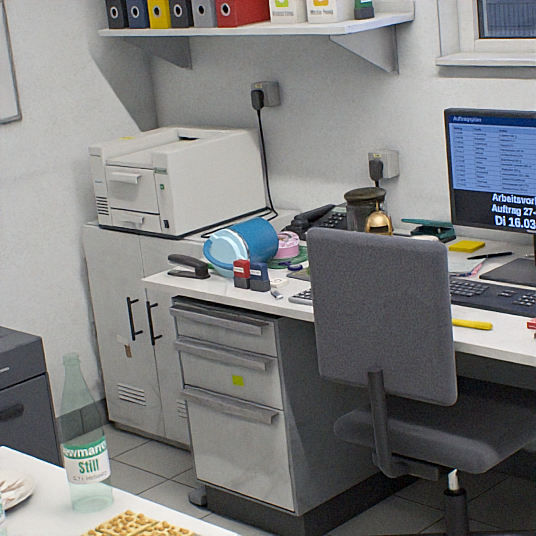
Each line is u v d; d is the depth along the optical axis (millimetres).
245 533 3816
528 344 2942
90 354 4666
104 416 4738
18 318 4431
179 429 4397
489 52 3765
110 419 4676
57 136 4455
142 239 4266
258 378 3613
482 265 3581
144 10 4190
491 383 3471
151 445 4522
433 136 3875
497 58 3623
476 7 3782
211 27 3983
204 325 3719
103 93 4570
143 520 2206
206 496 3979
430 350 2976
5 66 4259
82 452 2303
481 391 3424
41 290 4484
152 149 4403
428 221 3795
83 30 4479
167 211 4129
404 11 3820
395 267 2981
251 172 4323
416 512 3831
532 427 3205
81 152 4533
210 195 4207
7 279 4382
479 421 3236
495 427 3191
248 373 3637
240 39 4341
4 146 4312
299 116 4242
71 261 4559
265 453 3677
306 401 3619
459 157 3511
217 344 3703
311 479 3672
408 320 2997
